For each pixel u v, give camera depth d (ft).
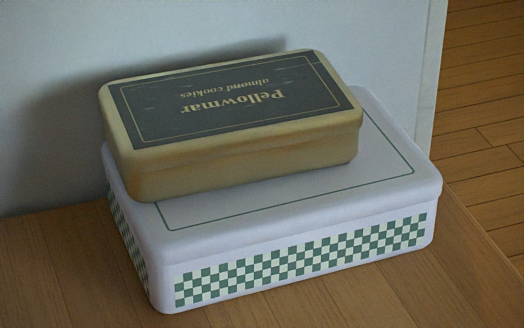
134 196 2.307
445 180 7.649
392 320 2.341
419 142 3.005
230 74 2.481
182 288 2.302
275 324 2.330
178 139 2.277
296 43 2.670
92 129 2.607
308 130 2.332
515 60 8.937
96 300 2.387
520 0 9.757
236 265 2.321
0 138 2.533
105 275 2.451
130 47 2.514
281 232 2.307
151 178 2.278
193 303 2.341
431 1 2.740
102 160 2.517
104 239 2.549
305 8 2.620
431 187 2.400
